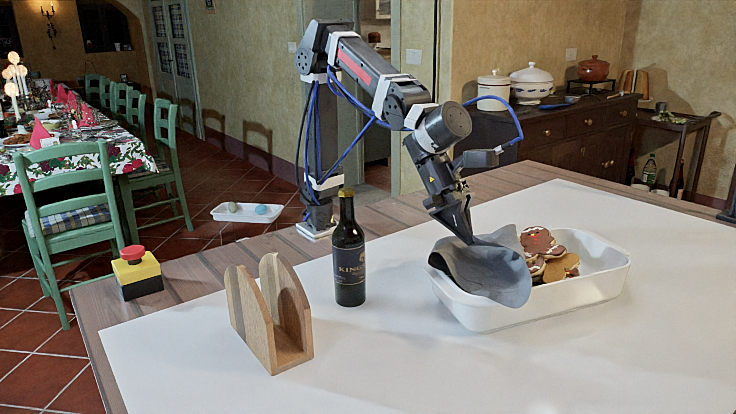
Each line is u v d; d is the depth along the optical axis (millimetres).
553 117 2478
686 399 608
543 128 2484
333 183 1054
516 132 2373
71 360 2102
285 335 735
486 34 2655
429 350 713
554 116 2481
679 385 632
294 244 1057
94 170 2236
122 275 832
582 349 707
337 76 981
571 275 788
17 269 2887
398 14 2748
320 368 680
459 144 2688
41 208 2147
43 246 2184
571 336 737
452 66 2562
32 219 2130
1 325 2347
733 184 3175
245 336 724
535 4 2841
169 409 609
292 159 4201
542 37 2963
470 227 802
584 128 2733
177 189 3242
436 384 647
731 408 591
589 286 770
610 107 2854
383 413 600
